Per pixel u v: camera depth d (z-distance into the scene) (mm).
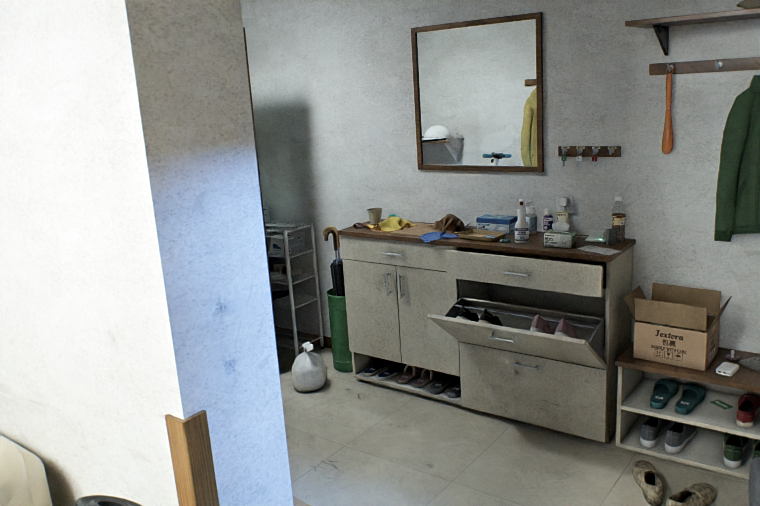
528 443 3207
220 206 1431
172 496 1506
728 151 2767
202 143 1378
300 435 3426
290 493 1693
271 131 4435
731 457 2793
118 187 1354
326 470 3093
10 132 1575
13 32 1467
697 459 2887
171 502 1515
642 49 2961
